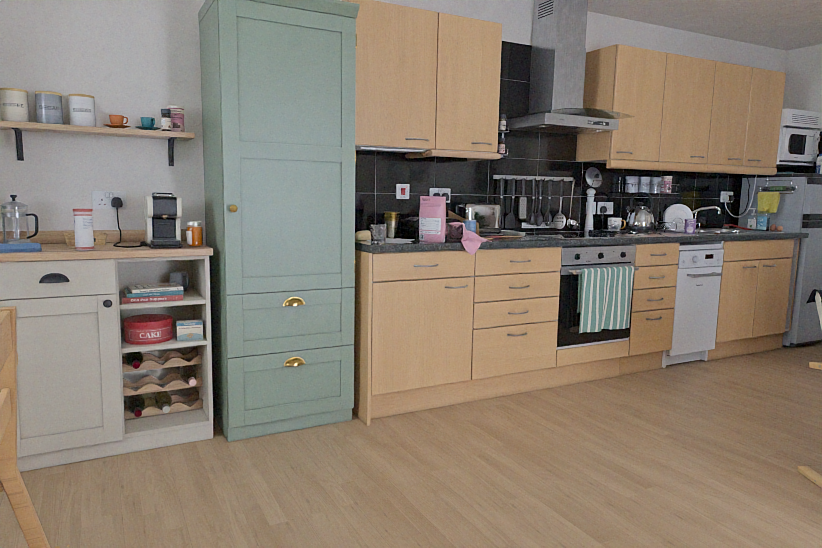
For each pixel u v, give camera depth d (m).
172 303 2.633
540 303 3.398
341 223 2.854
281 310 2.776
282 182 2.704
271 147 2.655
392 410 3.110
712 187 4.845
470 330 3.193
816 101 4.889
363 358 2.975
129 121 2.842
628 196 4.422
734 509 2.250
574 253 3.471
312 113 2.730
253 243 2.677
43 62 2.659
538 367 3.450
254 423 2.776
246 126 2.601
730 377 3.898
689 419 3.145
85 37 2.720
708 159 4.307
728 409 3.307
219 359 2.854
